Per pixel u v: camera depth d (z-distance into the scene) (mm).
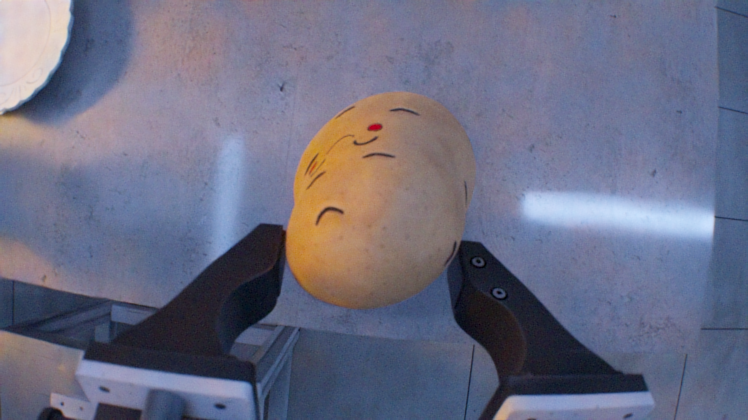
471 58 345
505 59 345
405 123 171
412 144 160
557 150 345
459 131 187
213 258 337
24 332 671
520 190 344
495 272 165
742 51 1184
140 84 337
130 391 105
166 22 339
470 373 1144
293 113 340
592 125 346
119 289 334
